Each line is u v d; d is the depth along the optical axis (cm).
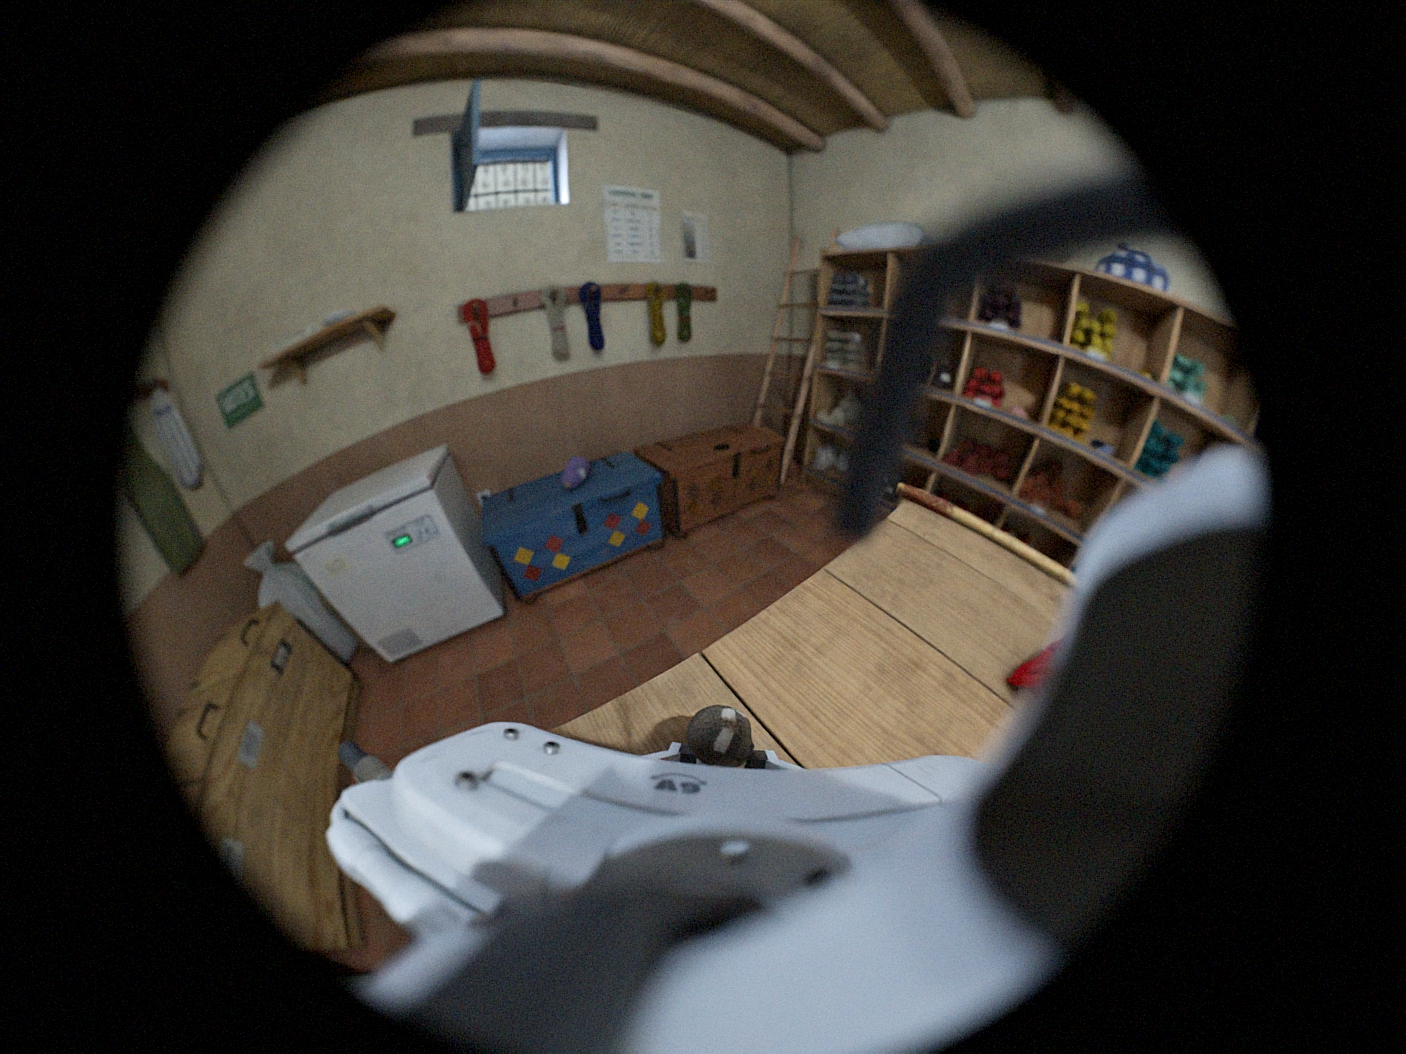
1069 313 47.3
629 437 189.0
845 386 198.2
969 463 121.3
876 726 20.5
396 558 84.9
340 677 71.1
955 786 5.2
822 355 177.4
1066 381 72.2
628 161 91.2
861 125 72.4
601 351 150.6
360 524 71.1
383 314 70.2
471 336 107.3
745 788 7.4
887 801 5.6
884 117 59.0
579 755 8.4
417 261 71.5
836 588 35.0
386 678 91.8
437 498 88.6
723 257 154.6
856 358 164.4
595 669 109.4
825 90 51.4
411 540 86.5
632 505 146.1
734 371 208.7
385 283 67.5
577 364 147.0
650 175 101.8
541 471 165.5
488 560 137.7
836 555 159.7
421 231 64.2
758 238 157.2
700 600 139.0
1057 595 26.1
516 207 82.4
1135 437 41.2
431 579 97.8
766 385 221.9
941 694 21.3
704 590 144.3
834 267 143.5
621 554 156.8
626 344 156.4
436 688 93.8
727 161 111.9
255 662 30.4
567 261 112.9
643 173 99.4
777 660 27.6
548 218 94.1
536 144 70.4
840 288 141.1
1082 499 81.5
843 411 204.5
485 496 148.7
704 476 164.2
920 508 49.5
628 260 128.3
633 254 127.5
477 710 89.2
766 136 105.0
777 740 21.3
